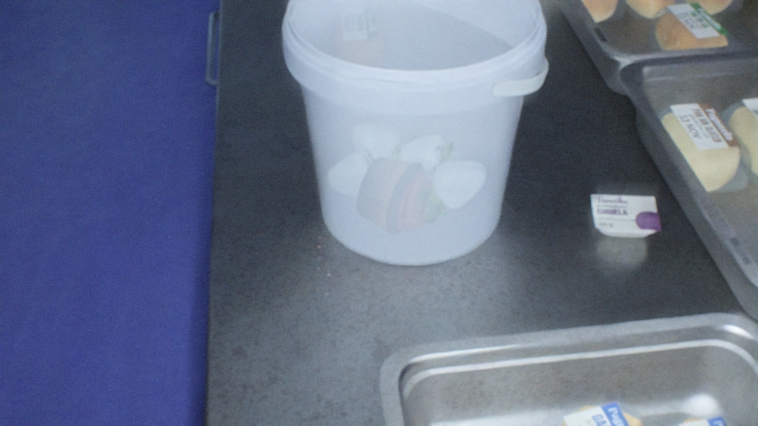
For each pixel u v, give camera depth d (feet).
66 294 6.458
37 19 9.779
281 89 3.098
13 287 6.521
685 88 2.827
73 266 6.688
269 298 2.307
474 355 1.885
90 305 6.368
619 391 1.995
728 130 2.597
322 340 2.192
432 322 2.235
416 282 2.346
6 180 7.524
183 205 7.236
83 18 9.784
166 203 7.258
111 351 6.029
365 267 2.393
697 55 2.842
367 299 2.300
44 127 8.136
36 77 8.824
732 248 2.123
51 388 5.788
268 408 2.034
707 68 2.804
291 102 3.032
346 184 2.533
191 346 6.055
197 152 7.805
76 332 6.168
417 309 2.270
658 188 2.643
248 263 2.411
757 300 2.148
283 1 3.620
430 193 2.317
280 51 3.304
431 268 2.387
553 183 2.668
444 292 2.316
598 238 2.473
